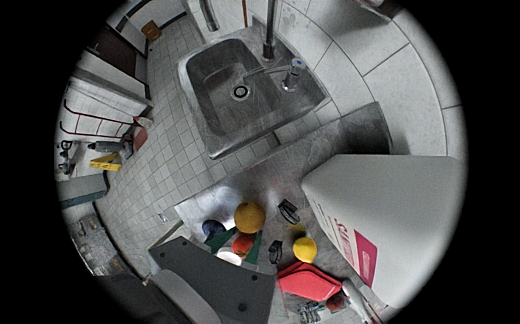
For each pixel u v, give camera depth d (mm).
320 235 218
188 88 254
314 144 209
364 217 58
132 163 1085
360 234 56
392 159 75
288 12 127
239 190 209
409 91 55
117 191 1090
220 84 375
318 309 224
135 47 651
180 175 1109
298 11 110
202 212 210
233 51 310
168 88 1061
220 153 263
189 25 1003
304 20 121
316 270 204
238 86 377
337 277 230
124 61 529
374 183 73
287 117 262
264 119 262
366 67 98
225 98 378
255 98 380
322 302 241
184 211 209
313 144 209
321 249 220
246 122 383
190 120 1089
